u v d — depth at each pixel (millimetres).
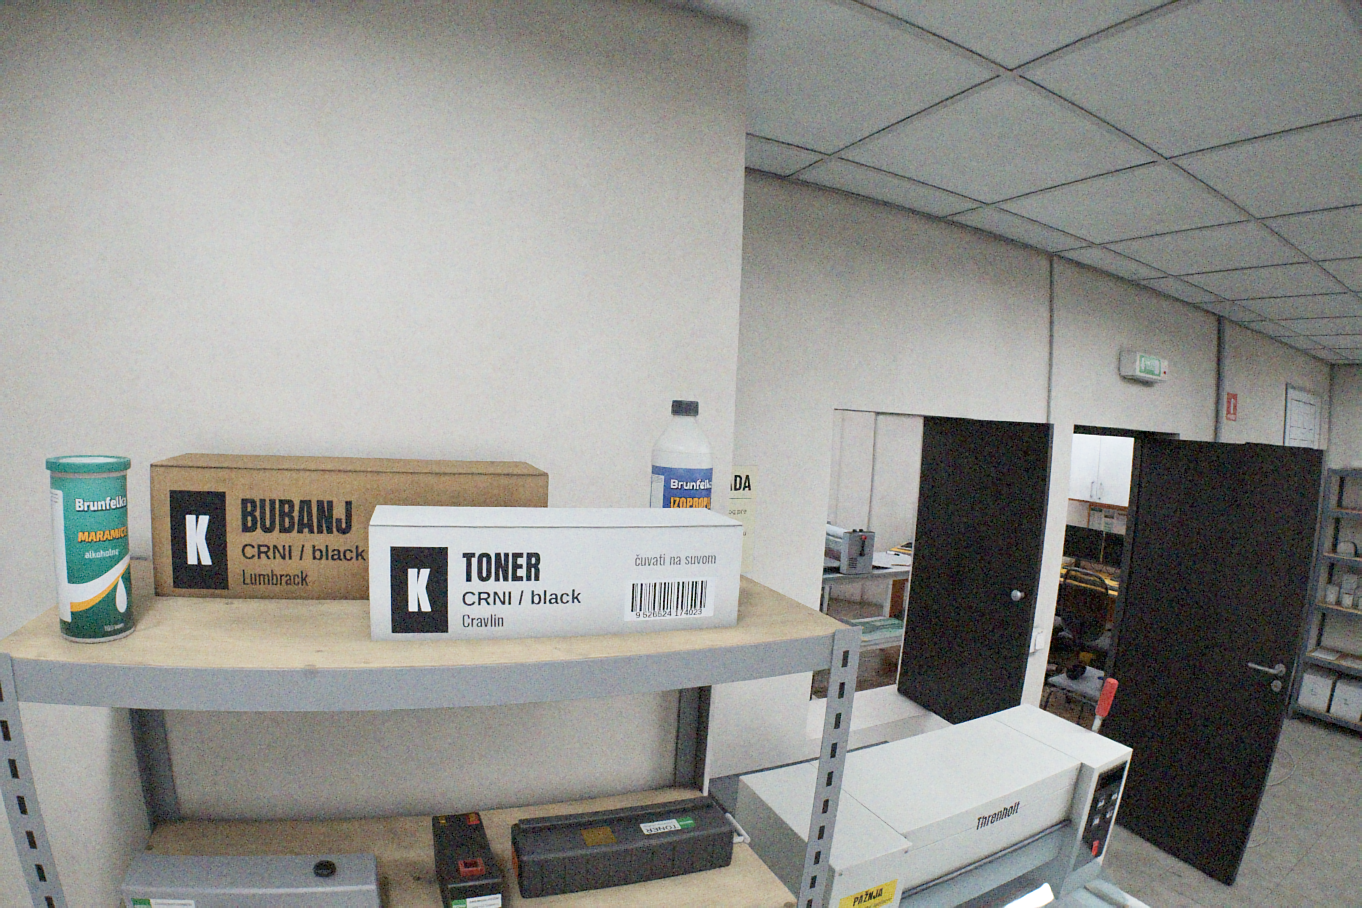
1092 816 1181
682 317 1054
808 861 734
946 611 2172
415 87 879
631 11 987
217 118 780
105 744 764
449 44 890
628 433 1034
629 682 635
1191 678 2510
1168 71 951
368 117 859
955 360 2132
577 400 1001
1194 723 2456
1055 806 1177
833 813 741
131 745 780
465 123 910
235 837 793
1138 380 2575
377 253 882
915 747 1317
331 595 720
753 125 1501
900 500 6947
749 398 1853
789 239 1870
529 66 937
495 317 949
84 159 713
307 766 880
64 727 740
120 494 517
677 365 1056
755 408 1862
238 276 813
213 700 495
